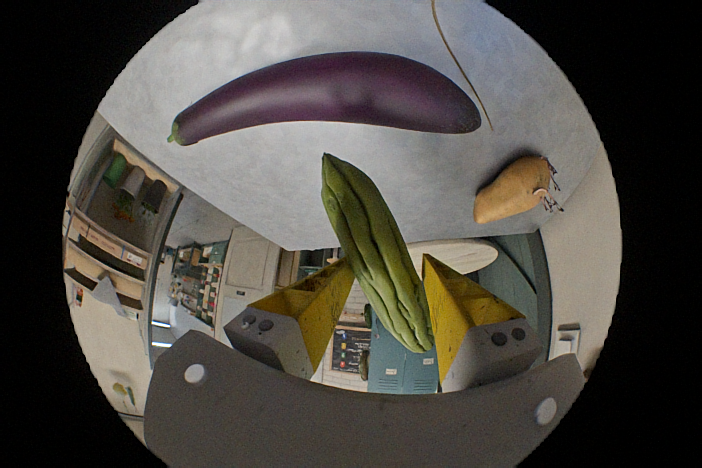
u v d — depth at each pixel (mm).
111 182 413
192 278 2924
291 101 65
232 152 137
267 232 326
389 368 1136
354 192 77
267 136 125
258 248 1965
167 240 3250
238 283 1885
